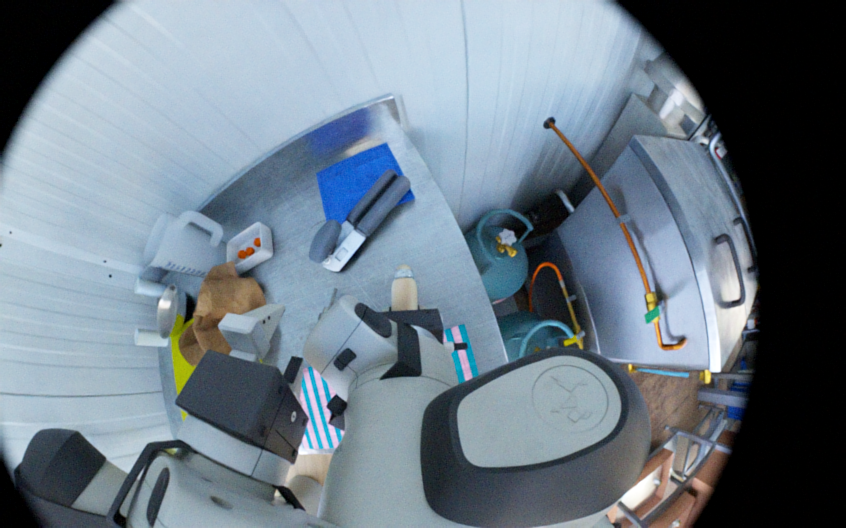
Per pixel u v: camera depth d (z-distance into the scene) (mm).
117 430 306
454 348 205
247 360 111
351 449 97
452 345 204
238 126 274
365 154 363
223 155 318
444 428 77
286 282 373
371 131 347
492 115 345
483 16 120
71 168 116
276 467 91
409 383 125
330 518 69
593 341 509
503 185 628
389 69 241
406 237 317
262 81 211
